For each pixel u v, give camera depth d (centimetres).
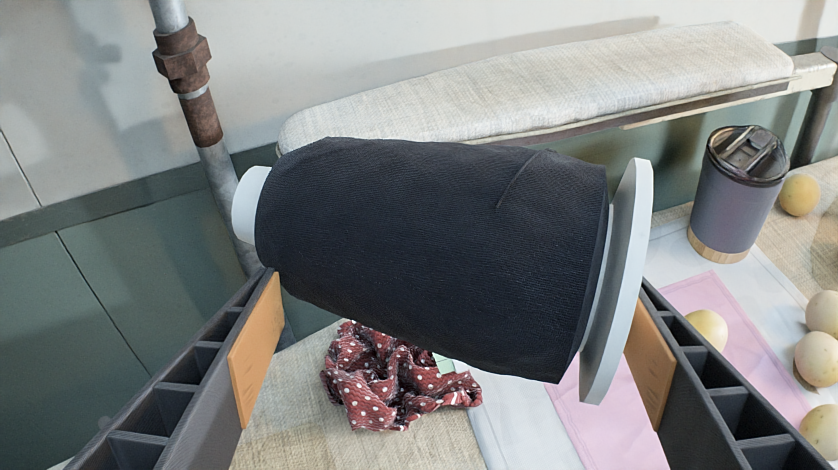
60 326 67.0
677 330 12.9
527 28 59.9
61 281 62.6
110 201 57.9
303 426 48.2
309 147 16.0
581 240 13.2
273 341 14.8
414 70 59.5
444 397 45.7
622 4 61.0
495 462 45.1
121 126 53.3
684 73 52.2
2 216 54.4
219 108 55.6
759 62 53.7
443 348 14.9
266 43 52.8
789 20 69.2
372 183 14.7
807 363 44.9
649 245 60.3
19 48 44.4
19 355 67.9
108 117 52.2
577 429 46.5
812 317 48.8
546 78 52.2
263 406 49.9
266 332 14.2
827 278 55.0
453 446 46.5
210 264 68.1
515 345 13.8
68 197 56.1
